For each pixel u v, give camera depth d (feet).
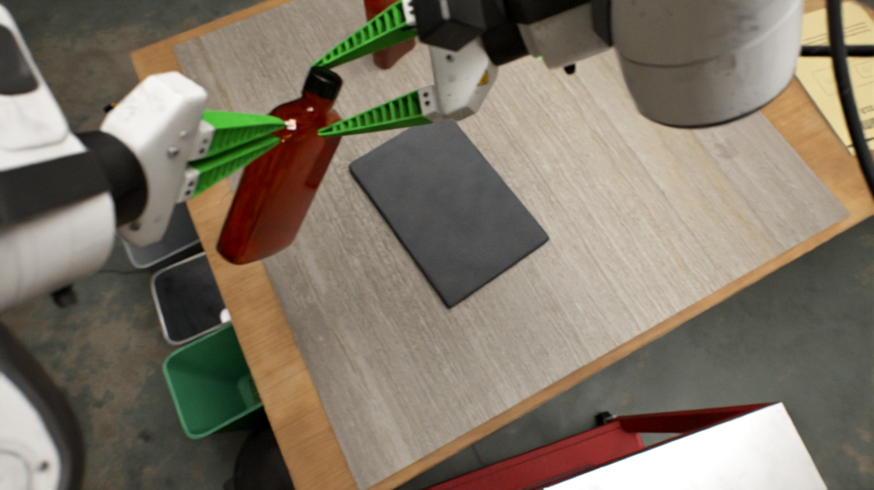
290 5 3.365
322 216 2.837
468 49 1.315
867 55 0.941
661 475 2.324
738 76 0.886
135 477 4.754
